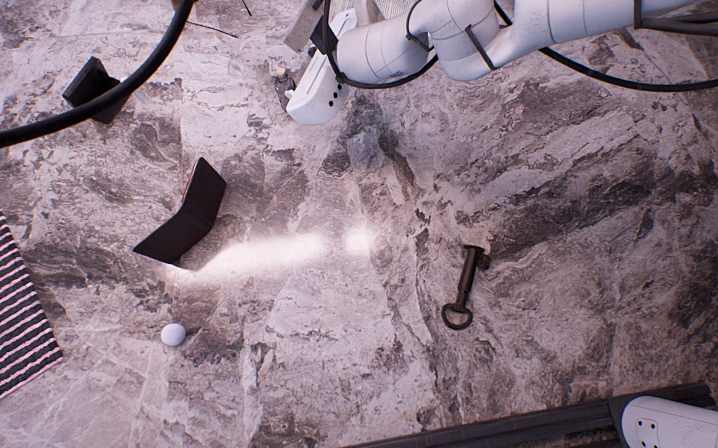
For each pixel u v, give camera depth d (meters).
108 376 0.567
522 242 0.626
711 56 0.739
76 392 0.561
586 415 0.518
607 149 0.678
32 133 0.173
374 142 0.686
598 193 0.652
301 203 0.651
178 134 0.695
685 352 0.571
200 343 0.581
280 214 0.645
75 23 0.778
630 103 0.707
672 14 0.772
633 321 0.585
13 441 0.541
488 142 0.684
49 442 0.540
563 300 0.596
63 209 0.651
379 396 0.555
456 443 0.514
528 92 0.717
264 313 0.594
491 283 0.605
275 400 0.555
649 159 0.671
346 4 0.787
